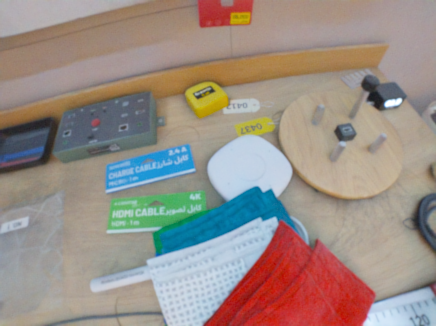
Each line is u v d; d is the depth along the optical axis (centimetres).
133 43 36.7
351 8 36.5
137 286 28.2
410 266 26.3
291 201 32.9
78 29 32.4
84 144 37.2
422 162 34.1
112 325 25.7
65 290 28.1
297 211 32.1
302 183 34.3
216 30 37.5
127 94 43.8
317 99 39.8
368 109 37.8
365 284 24.8
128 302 27.1
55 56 35.1
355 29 40.4
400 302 23.8
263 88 45.7
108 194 35.8
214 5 26.3
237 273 24.2
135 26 34.2
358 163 32.4
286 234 25.2
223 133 40.4
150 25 34.6
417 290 24.5
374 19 38.9
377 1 35.9
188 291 23.0
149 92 42.5
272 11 35.8
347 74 46.8
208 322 21.5
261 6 34.8
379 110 40.2
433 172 32.0
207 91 42.0
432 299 24.0
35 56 34.2
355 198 30.3
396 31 41.8
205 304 22.7
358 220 30.4
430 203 29.5
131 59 39.2
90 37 33.9
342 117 37.2
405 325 23.0
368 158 32.7
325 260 25.0
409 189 31.9
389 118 39.6
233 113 42.7
